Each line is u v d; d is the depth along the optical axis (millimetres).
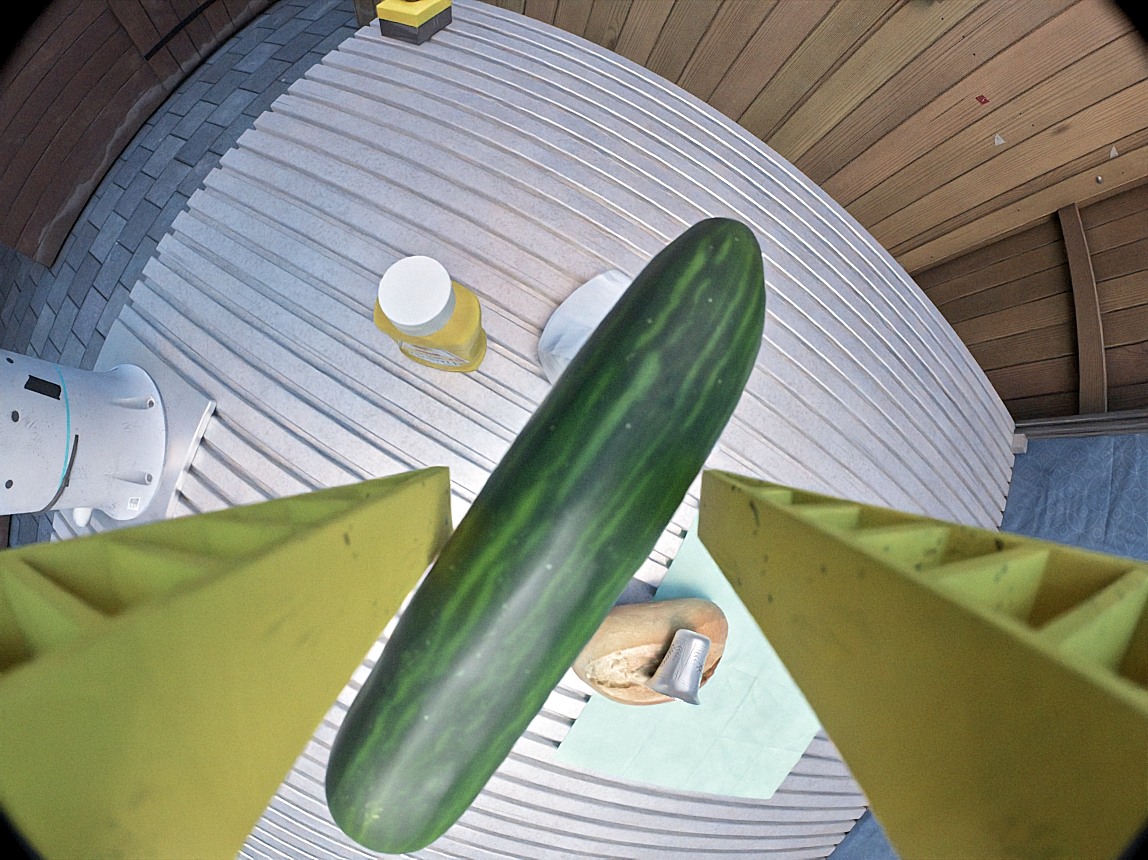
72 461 166
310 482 336
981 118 551
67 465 161
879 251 472
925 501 470
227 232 318
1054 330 581
